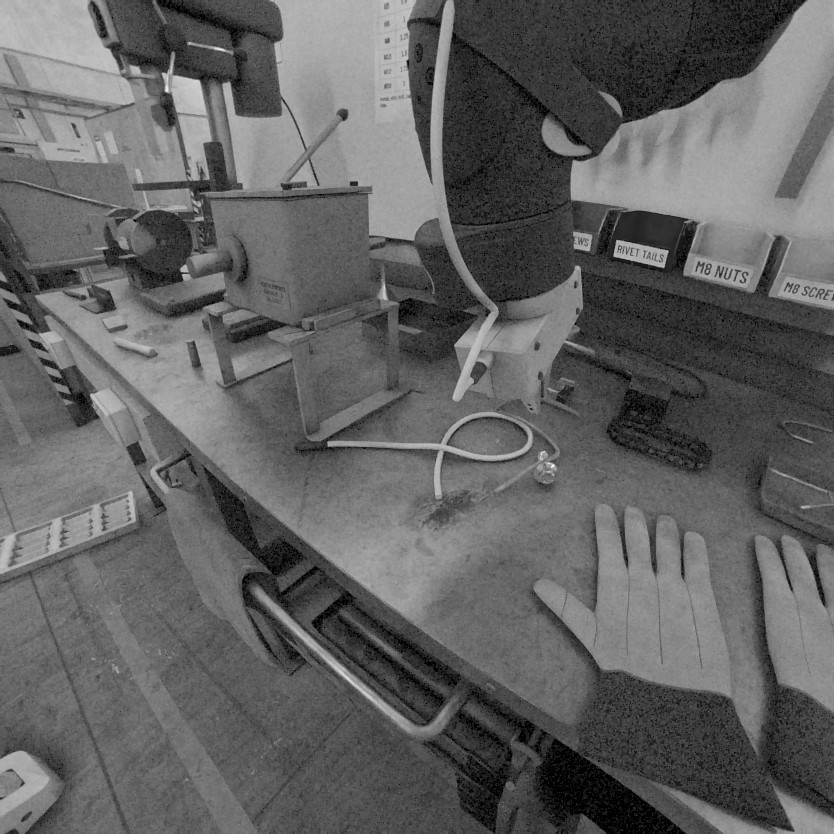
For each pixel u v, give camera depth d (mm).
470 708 741
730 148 536
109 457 1771
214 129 814
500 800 317
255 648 437
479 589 311
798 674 234
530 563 334
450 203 232
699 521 375
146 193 5485
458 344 275
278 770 832
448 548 345
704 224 542
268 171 1196
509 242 230
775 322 613
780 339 619
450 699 284
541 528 367
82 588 1184
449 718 273
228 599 401
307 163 1081
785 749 201
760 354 627
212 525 407
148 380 581
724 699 223
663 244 651
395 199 964
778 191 507
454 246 188
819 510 386
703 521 375
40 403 2167
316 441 449
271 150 1144
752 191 543
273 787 803
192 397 540
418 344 665
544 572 326
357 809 780
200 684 980
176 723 893
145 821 744
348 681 292
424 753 705
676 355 721
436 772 678
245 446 452
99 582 1209
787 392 620
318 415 512
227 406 523
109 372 700
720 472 442
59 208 1627
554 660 261
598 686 244
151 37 652
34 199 1553
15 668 971
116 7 608
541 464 410
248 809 768
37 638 1039
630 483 423
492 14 150
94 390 2008
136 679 970
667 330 712
